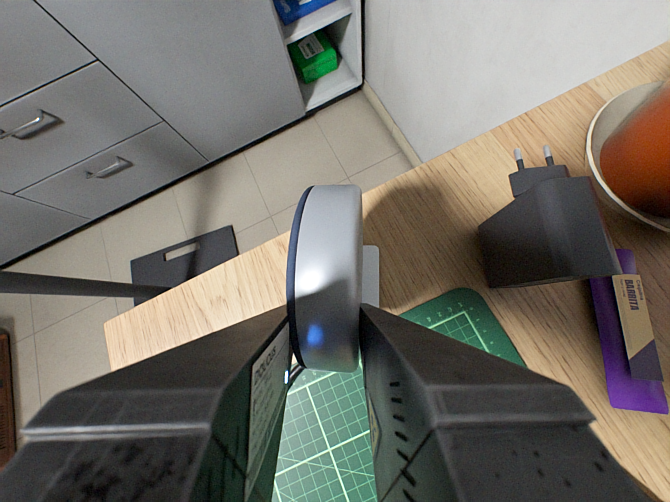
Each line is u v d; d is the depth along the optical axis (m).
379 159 1.073
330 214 0.102
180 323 0.228
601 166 0.211
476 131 0.629
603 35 0.338
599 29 0.338
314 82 1.096
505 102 0.517
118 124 0.785
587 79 0.375
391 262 0.218
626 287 0.178
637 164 0.181
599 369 0.181
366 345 0.096
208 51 0.719
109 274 1.091
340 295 0.092
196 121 0.887
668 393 0.173
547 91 0.433
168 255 1.080
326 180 1.079
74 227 1.065
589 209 0.128
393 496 0.057
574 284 0.197
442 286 0.208
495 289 0.203
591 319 0.190
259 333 0.067
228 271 0.235
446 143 0.768
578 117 0.231
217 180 1.147
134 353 0.226
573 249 0.124
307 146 1.134
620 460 0.168
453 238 0.217
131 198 1.061
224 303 0.227
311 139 1.141
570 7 0.355
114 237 1.136
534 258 0.144
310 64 1.027
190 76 0.754
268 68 0.835
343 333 0.095
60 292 0.578
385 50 0.845
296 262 0.095
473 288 0.205
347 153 1.100
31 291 0.530
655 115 0.166
